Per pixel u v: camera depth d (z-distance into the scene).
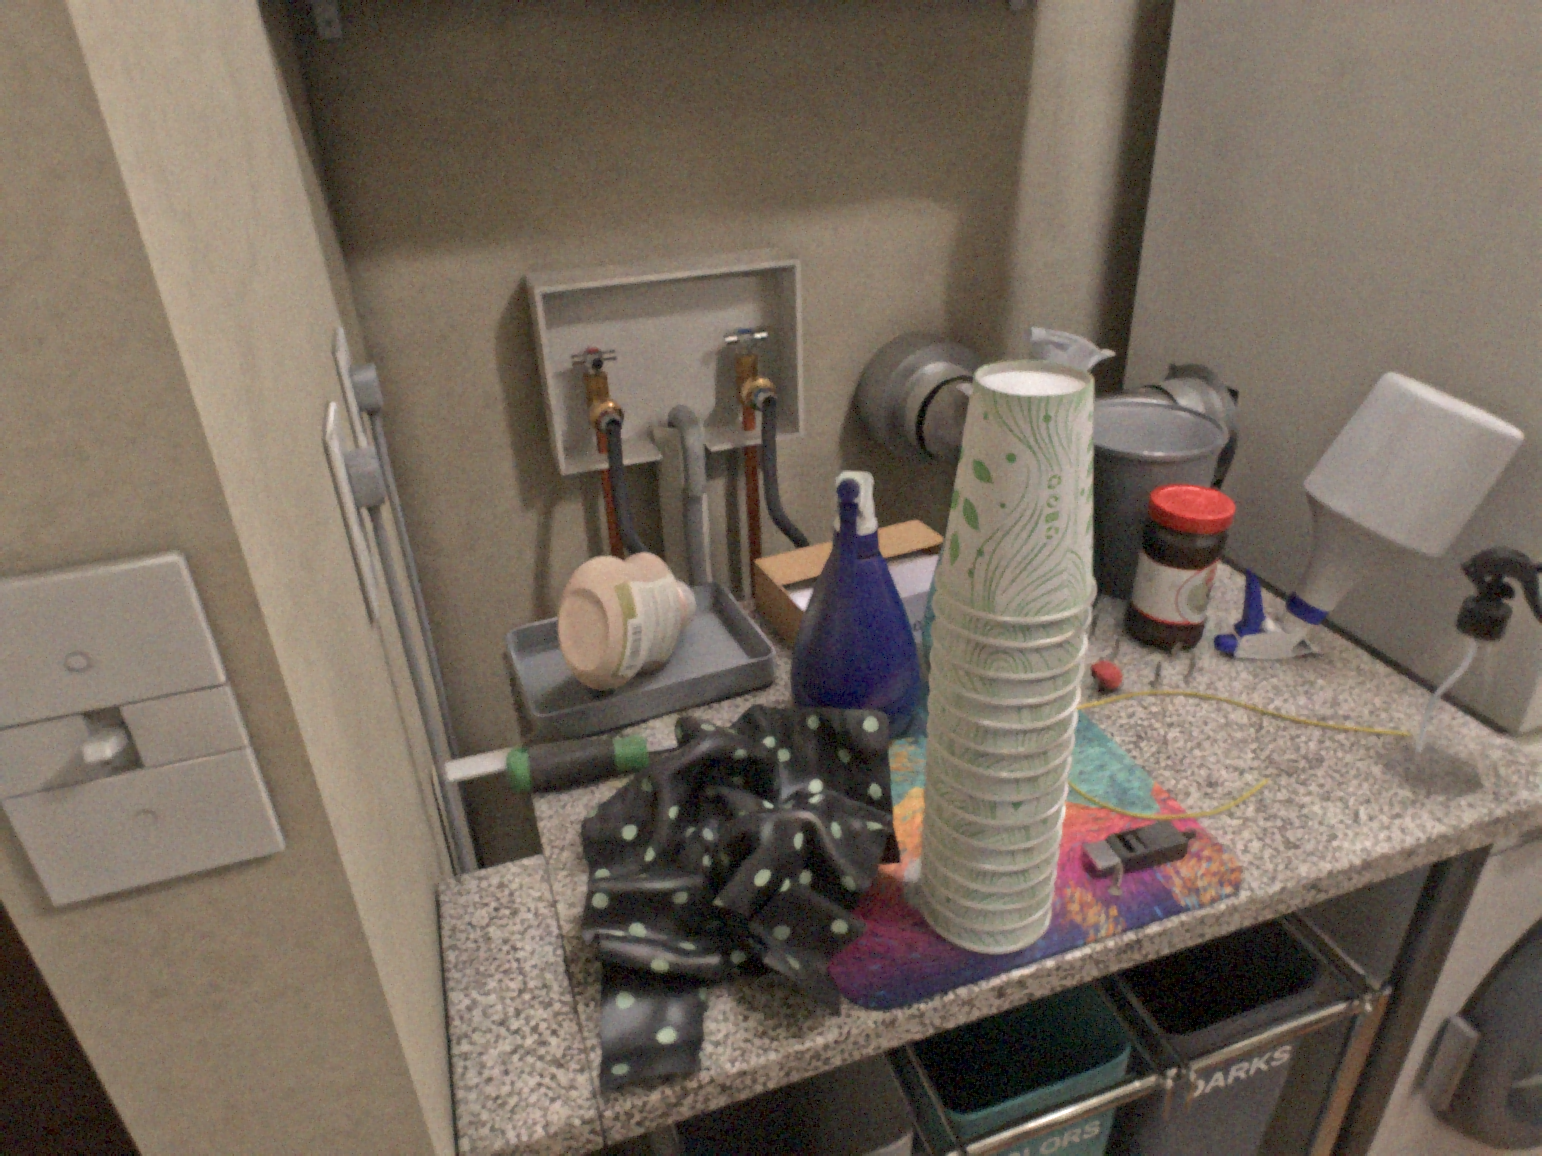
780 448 1.253
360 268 1.010
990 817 0.550
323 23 0.907
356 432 0.725
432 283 1.038
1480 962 1.007
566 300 1.086
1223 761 0.745
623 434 1.174
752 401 1.118
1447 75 0.796
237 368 0.354
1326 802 0.704
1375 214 0.878
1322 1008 0.796
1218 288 1.066
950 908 0.596
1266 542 1.070
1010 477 0.464
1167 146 1.098
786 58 1.053
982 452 0.470
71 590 0.290
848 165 1.124
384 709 0.588
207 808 0.334
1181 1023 1.029
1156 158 1.117
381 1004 0.403
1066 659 0.509
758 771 0.690
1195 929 0.627
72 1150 1.377
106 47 0.264
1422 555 0.763
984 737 0.528
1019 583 0.482
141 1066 0.378
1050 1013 0.899
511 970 0.603
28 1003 1.255
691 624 0.931
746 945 0.602
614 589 0.746
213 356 0.319
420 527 1.148
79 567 0.291
